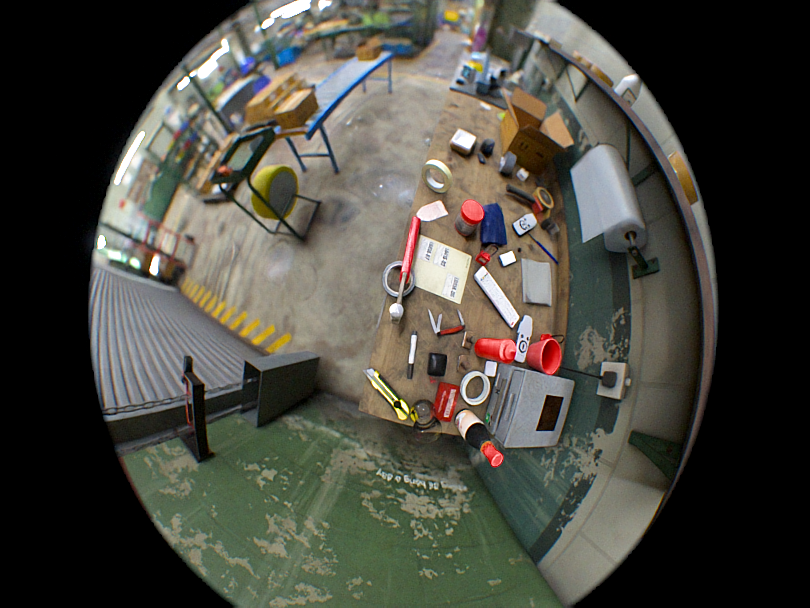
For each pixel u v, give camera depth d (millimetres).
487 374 532
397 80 1813
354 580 157
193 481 144
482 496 561
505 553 239
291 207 1234
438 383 538
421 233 590
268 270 1398
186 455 190
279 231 1330
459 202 610
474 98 726
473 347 552
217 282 1371
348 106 1686
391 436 995
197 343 750
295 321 1355
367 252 1431
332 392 1302
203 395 296
